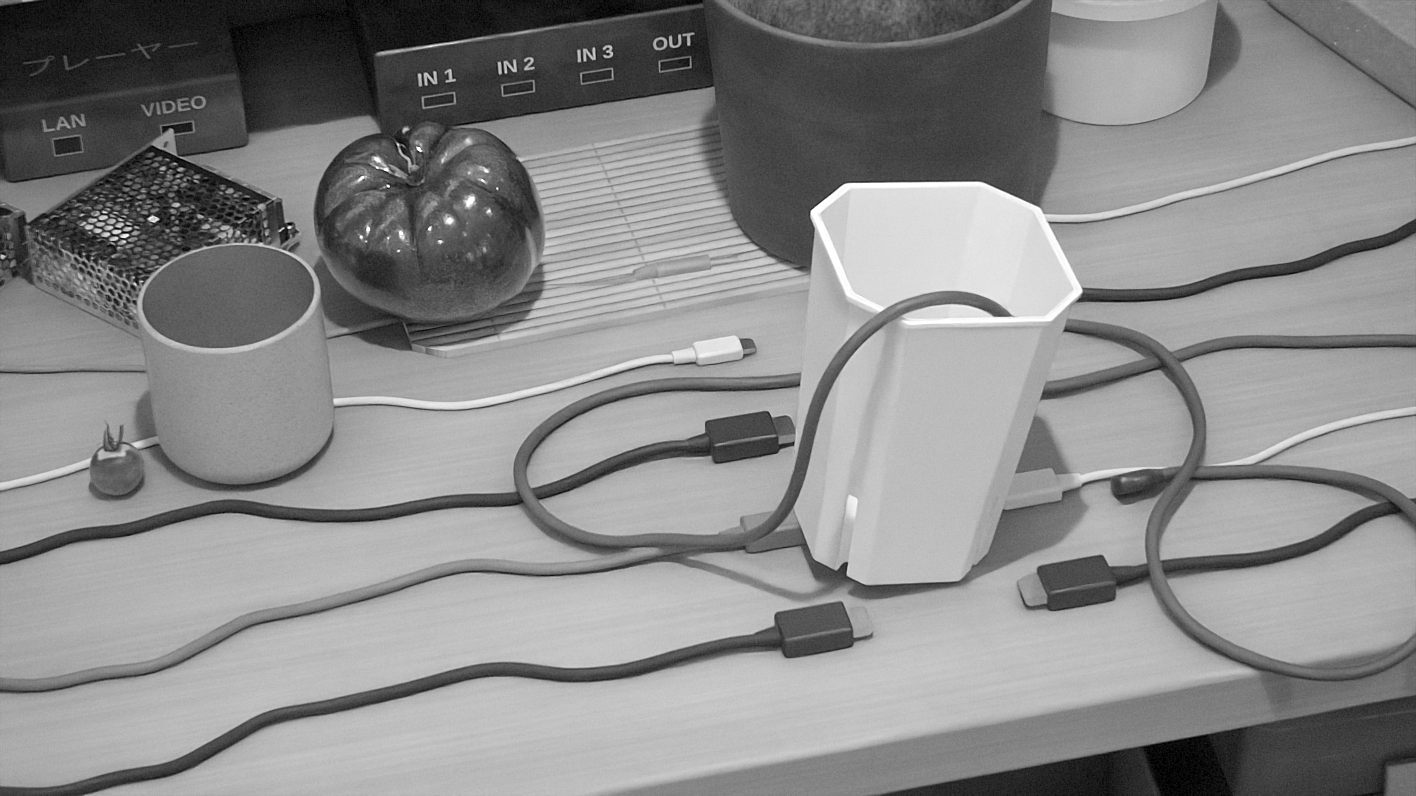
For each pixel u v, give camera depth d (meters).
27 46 1.873
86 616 1.601
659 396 1.707
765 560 1.616
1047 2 1.723
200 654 1.580
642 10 1.870
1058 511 1.635
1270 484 1.645
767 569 1.611
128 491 1.659
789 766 1.525
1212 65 1.905
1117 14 1.812
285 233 1.801
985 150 1.729
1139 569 1.592
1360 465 1.653
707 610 1.592
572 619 1.590
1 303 1.779
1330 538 1.609
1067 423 1.682
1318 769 1.753
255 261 1.678
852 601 1.593
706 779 1.519
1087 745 1.556
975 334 1.505
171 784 1.519
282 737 1.539
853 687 1.551
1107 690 1.545
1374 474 1.648
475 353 1.737
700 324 1.749
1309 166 1.833
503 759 1.524
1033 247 1.570
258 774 1.522
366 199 1.715
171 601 1.607
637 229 1.802
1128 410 1.688
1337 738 1.744
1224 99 1.880
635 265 1.780
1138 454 1.664
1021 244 1.581
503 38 1.857
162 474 1.675
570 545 1.628
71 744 1.539
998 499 1.584
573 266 1.780
